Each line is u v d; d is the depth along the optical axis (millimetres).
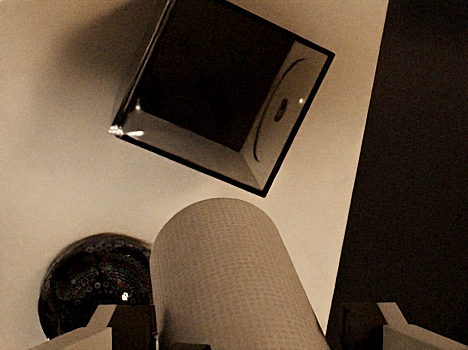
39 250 382
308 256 412
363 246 692
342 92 394
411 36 652
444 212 703
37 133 368
